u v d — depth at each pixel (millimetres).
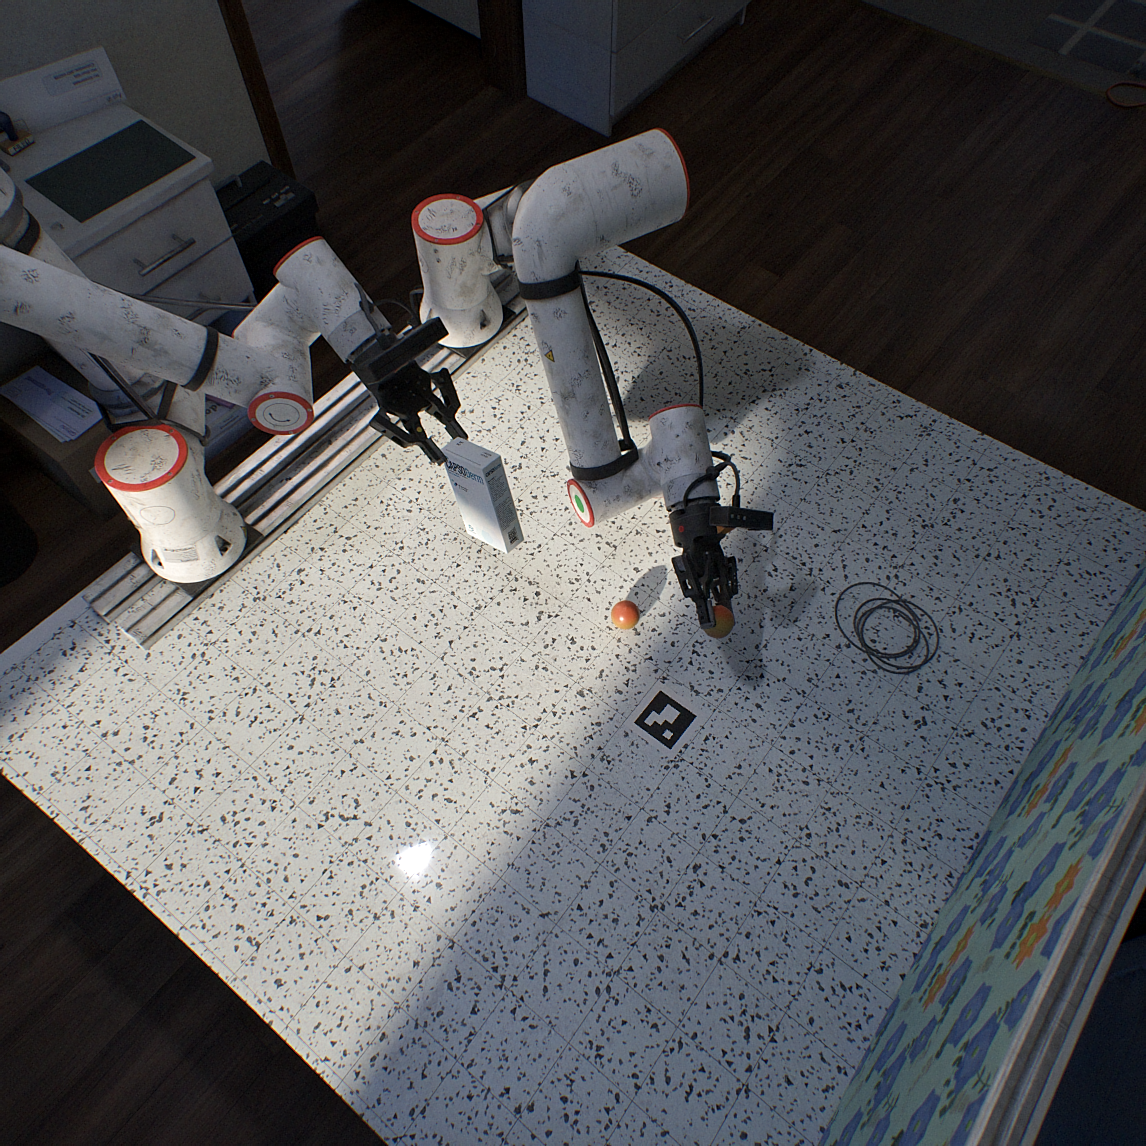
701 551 1340
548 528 1588
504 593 1523
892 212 3092
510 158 3230
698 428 1363
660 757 1383
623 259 1922
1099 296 2894
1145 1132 896
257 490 1604
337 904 1278
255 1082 1828
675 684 1442
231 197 2564
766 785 1363
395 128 3303
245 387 1214
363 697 1429
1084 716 1191
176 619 1483
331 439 1682
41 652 1467
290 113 3334
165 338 1147
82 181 1984
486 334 1733
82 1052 1858
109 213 1943
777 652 1471
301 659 1462
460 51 3526
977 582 1537
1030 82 3416
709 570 1332
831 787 1362
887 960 1247
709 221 3076
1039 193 3129
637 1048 1193
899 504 1615
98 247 1949
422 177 3177
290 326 1274
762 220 3077
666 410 1364
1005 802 1321
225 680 1443
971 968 949
